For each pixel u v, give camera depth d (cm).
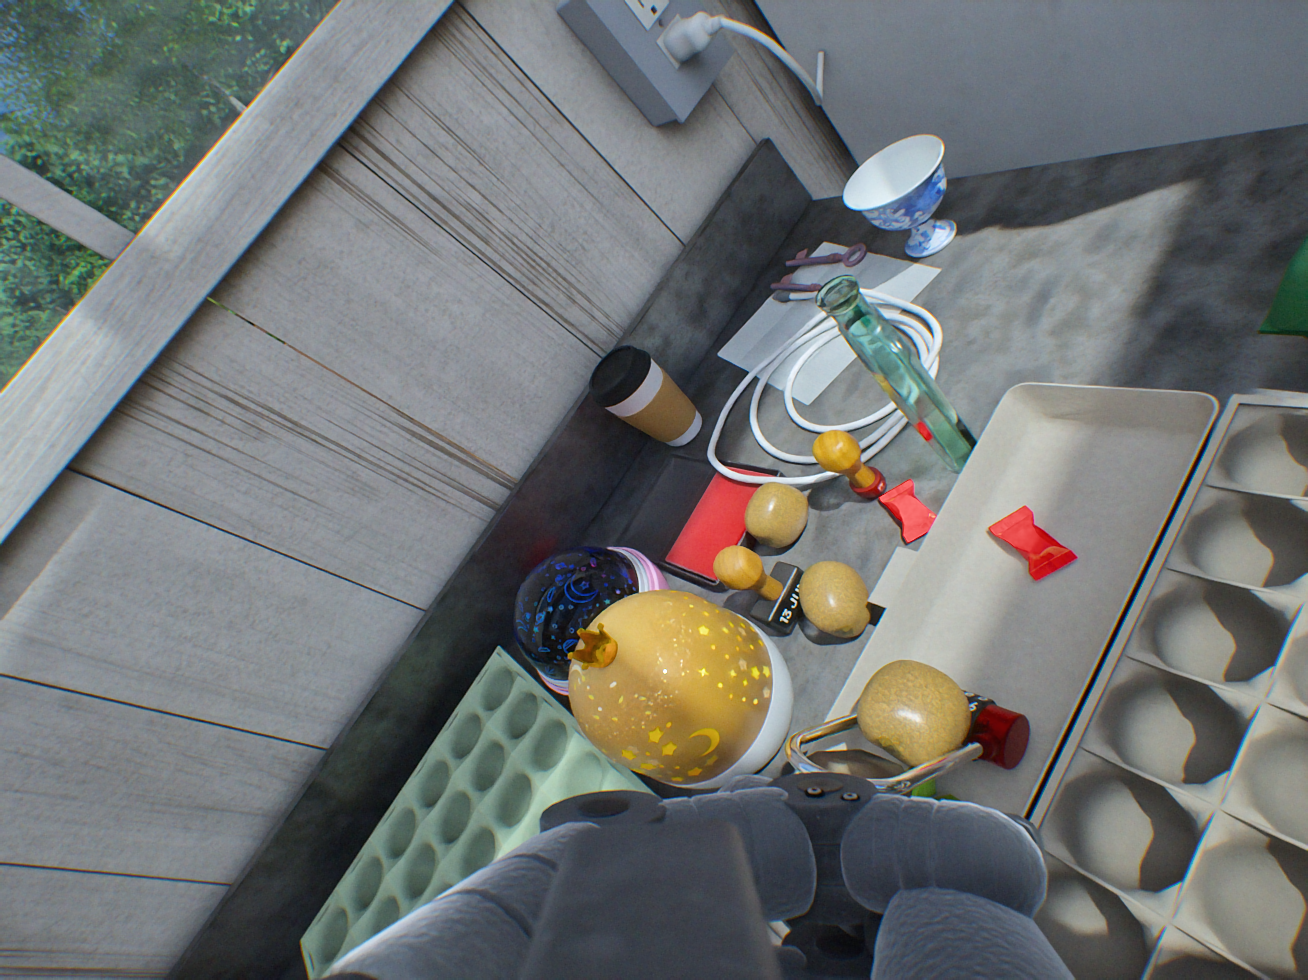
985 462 40.9
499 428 61.2
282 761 57.4
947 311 52.5
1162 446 36.9
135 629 49.1
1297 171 40.7
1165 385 38.9
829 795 12.6
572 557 50.0
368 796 60.9
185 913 55.9
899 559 39.8
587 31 55.4
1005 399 41.2
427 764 59.0
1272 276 38.3
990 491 41.3
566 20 55.4
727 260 69.1
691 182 66.4
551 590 48.0
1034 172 54.6
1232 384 36.6
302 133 46.2
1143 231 45.3
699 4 57.5
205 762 54.0
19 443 41.9
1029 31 52.6
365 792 60.6
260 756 56.3
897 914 10.7
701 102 64.9
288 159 46.1
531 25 54.4
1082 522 37.5
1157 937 25.0
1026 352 46.0
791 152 72.7
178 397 47.1
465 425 59.3
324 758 58.3
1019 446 41.9
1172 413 35.8
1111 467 38.1
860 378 54.6
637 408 59.2
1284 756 27.0
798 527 48.1
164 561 49.1
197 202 43.9
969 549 40.6
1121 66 51.4
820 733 31.2
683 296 67.1
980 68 57.4
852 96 67.1
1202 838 25.5
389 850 56.8
